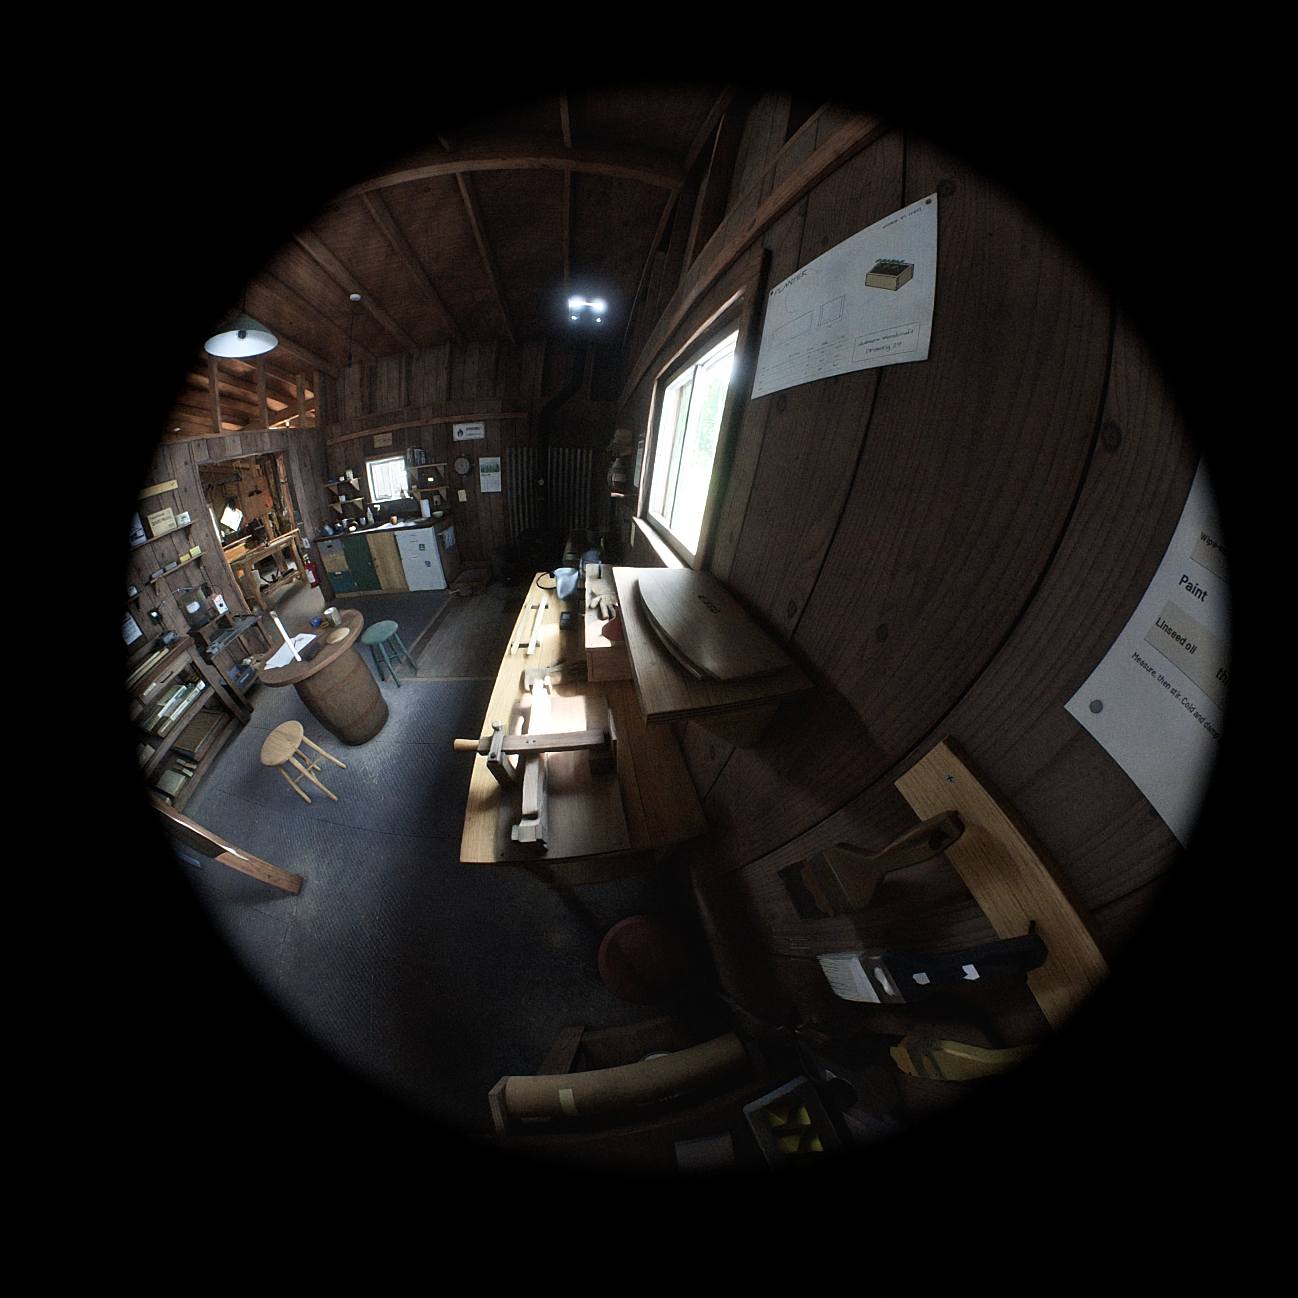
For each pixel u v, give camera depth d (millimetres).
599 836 488
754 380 328
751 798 402
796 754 309
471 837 417
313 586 1769
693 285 481
